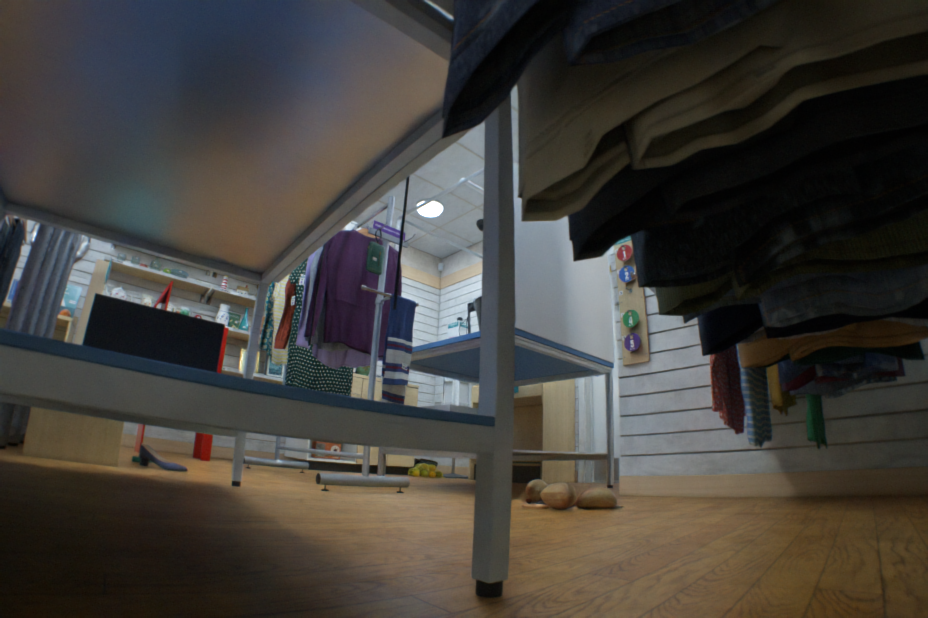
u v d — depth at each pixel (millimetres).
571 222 365
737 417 1497
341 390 2590
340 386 2592
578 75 265
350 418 424
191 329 1038
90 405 277
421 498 1789
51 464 1157
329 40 682
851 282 352
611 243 348
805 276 376
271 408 375
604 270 3055
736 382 1565
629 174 320
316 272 2199
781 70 170
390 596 475
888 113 183
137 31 621
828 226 265
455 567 640
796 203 274
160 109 817
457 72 243
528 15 240
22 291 1257
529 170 280
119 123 845
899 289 318
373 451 3799
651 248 370
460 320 4529
